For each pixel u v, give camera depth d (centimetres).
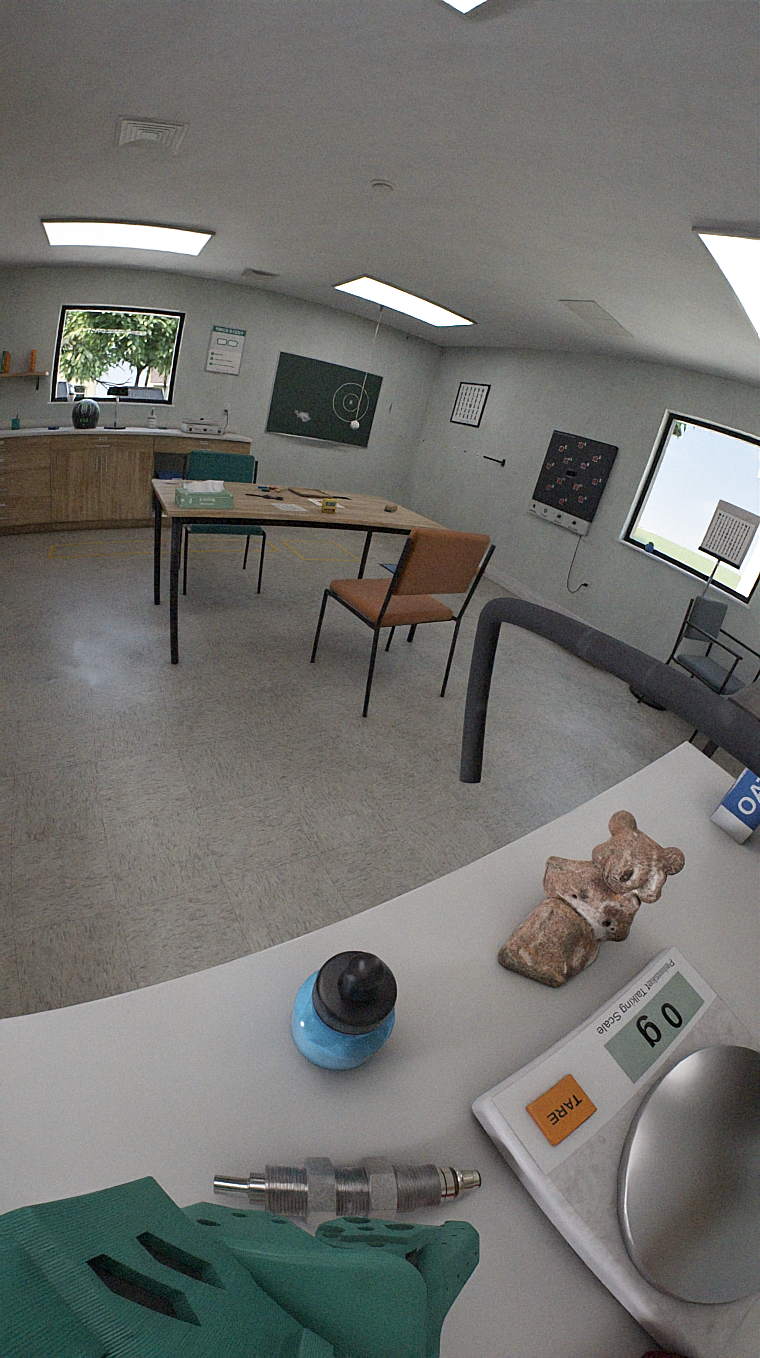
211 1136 14.0
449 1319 7.2
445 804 165.8
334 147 96.7
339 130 84.1
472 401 431.8
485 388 413.4
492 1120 15.6
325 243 206.1
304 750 172.6
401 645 271.2
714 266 108.3
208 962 96.0
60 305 236.1
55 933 87.2
